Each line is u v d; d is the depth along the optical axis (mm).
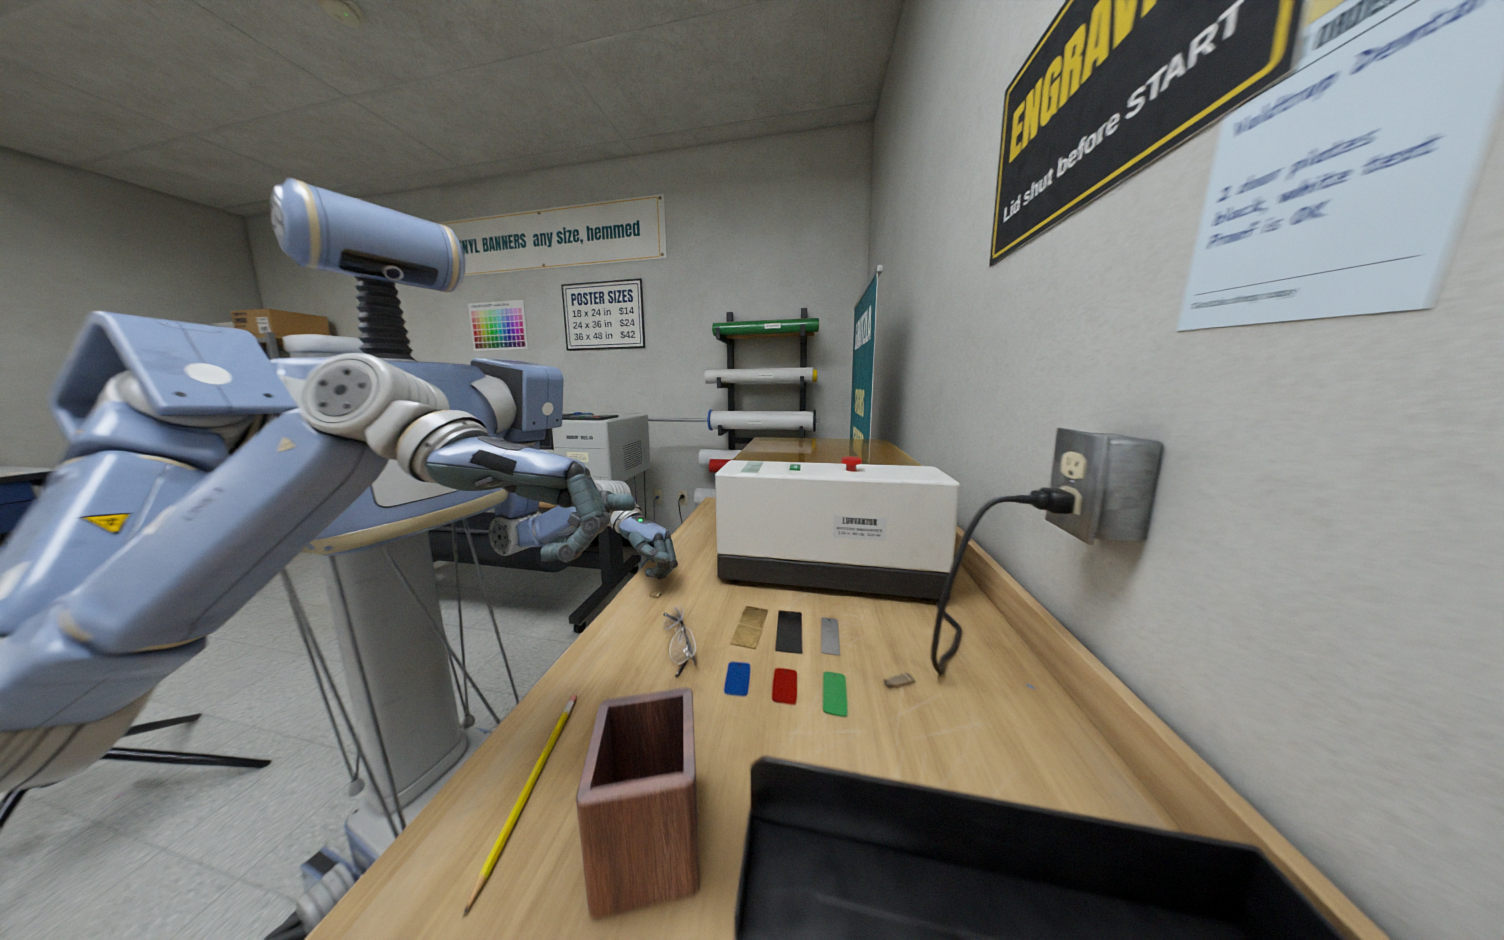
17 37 1415
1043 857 254
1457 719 181
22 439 2122
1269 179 260
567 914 246
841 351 2232
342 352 644
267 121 1918
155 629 239
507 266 2572
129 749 1023
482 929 239
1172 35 330
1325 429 231
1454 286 184
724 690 426
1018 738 366
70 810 1033
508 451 288
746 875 262
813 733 374
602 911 243
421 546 774
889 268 1542
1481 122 176
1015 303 587
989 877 260
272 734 1268
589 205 2386
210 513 249
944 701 410
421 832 292
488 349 2712
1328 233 229
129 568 237
